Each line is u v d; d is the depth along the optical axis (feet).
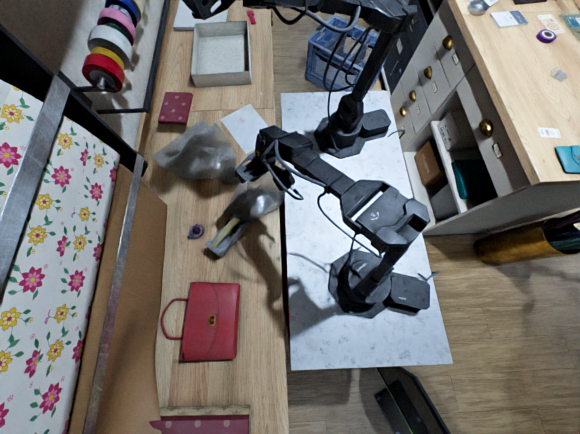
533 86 3.251
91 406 1.341
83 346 1.280
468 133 4.306
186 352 2.075
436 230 5.172
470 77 3.776
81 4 2.085
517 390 4.561
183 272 2.459
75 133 1.339
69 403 1.180
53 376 1.117
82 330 1.280
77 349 1.244
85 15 2.124
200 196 2.755
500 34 3.613
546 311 5.044
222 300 2.211
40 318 1.085
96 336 1.436
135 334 1.847
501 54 3.465
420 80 5.105
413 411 3.570
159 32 2.543
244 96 3.275
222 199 2.742
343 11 1.454
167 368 2.165
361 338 2.232
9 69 1.164
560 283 5.241
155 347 2.223
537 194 3.289
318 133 3.003
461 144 4.473
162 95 3.281
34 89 1.279
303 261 2.479
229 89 3.319
